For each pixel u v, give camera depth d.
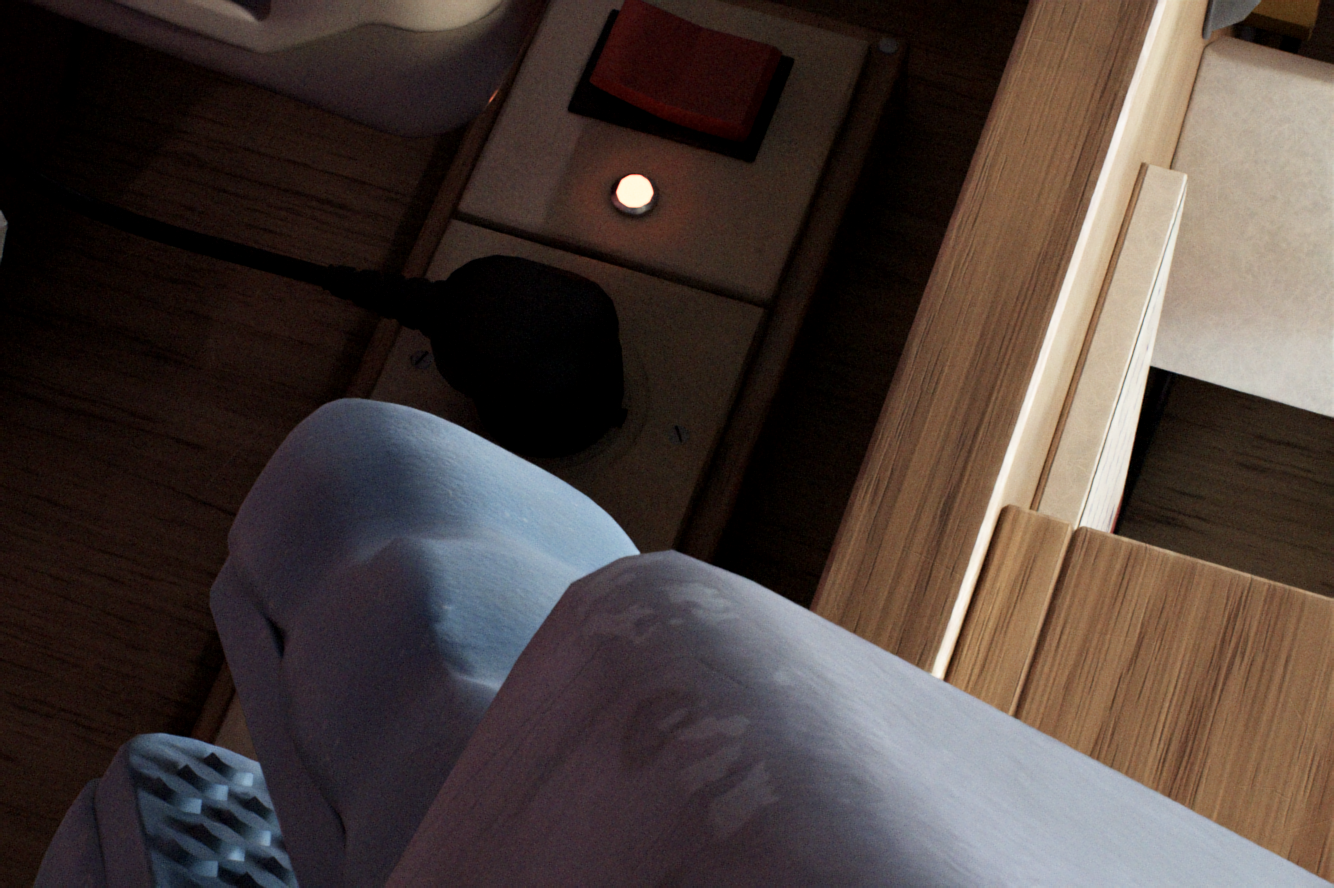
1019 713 0.489
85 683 0.783
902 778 0.077
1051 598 0.499
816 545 0.799
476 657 0.136
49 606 0.793
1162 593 0.499
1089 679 0.492
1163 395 0.784
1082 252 0.521
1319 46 0.873
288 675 0.149
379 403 0.173
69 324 0.834
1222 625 0.496
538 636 0.092
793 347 0.797
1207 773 0.484
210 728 0.747
